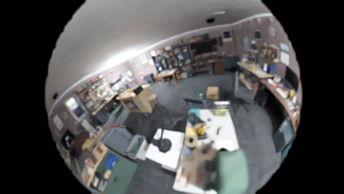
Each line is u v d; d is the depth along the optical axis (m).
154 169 1.099
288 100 0.436
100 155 0.659
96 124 2.658
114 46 1.601
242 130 1.182
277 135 0.528
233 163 0.225
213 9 1.027
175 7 0.875
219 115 0.935
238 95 1.438
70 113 1.659
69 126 1.457
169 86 4.108
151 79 5.084
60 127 0.910
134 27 1.159
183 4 0.809
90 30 0.483
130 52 3.423
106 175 0.581
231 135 0.671
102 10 0.320
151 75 5.067
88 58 1.191
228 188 0.135
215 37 3.031
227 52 3.261
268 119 0.999
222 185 0.161
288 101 0.428
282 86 0.693
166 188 0.761
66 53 0.375
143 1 0.522
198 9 1.039
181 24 1.894
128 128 1.819
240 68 3.028
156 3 0.650
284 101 0.504
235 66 3.182
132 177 0.966
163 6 0.773
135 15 0.774
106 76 3.676
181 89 3.418
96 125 2.653
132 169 1.022
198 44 3.453
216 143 0.671
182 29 2.522
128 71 5.256
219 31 2.793
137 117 2.645
